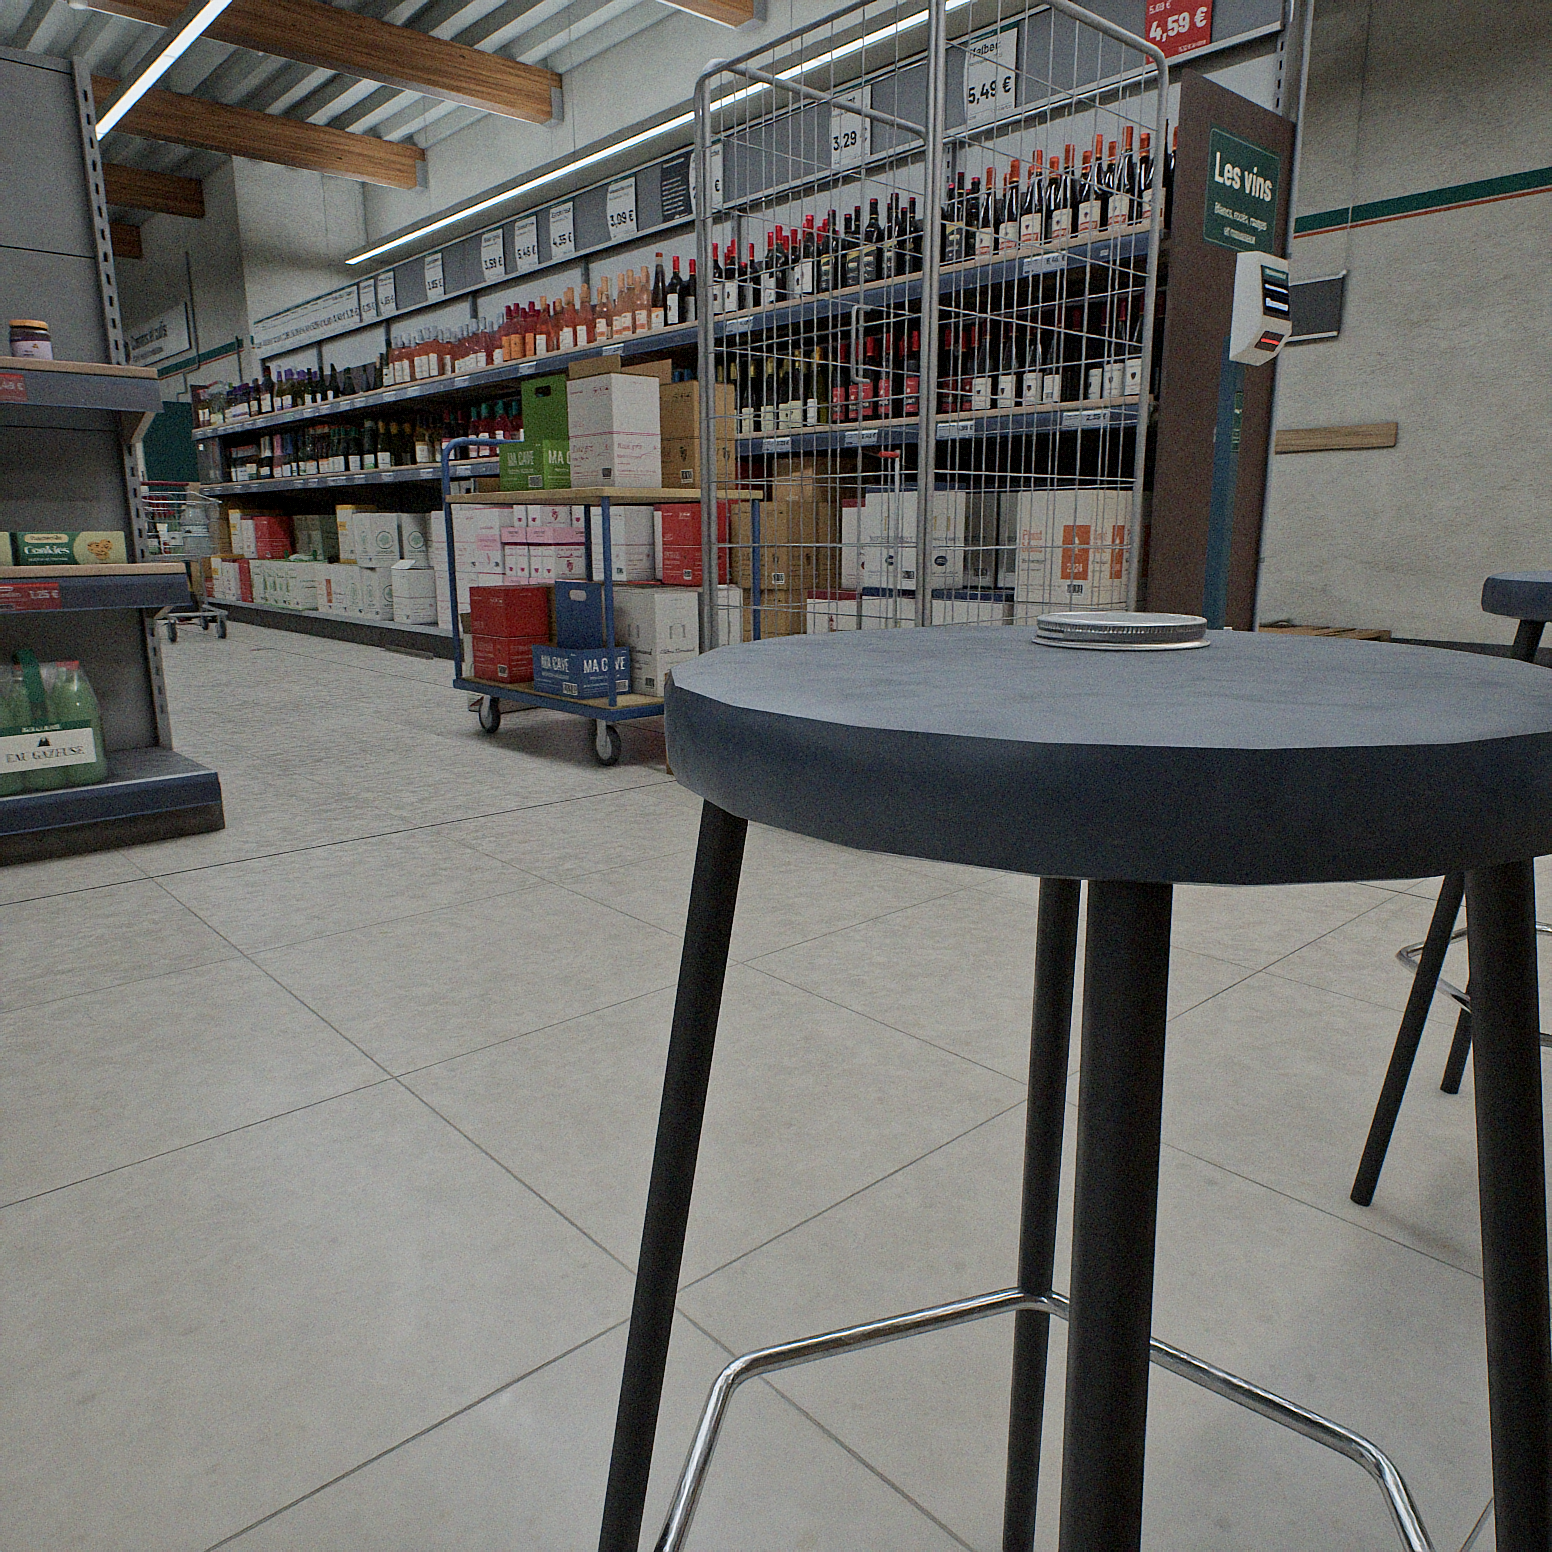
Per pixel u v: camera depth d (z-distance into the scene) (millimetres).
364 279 7900
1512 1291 444
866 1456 891
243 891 2285
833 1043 1602
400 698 4871
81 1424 926
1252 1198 1230
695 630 3548
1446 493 5972
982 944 1979
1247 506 3550
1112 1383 303
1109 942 298
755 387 4482
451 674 5663
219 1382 971
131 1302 1071
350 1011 1715
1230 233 3228
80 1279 1105
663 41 7114
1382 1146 1200
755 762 334
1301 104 3340
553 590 3870
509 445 3573
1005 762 285
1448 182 5755
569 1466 882
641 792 3125
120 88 6186
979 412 3578
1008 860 291
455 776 3336
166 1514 841
